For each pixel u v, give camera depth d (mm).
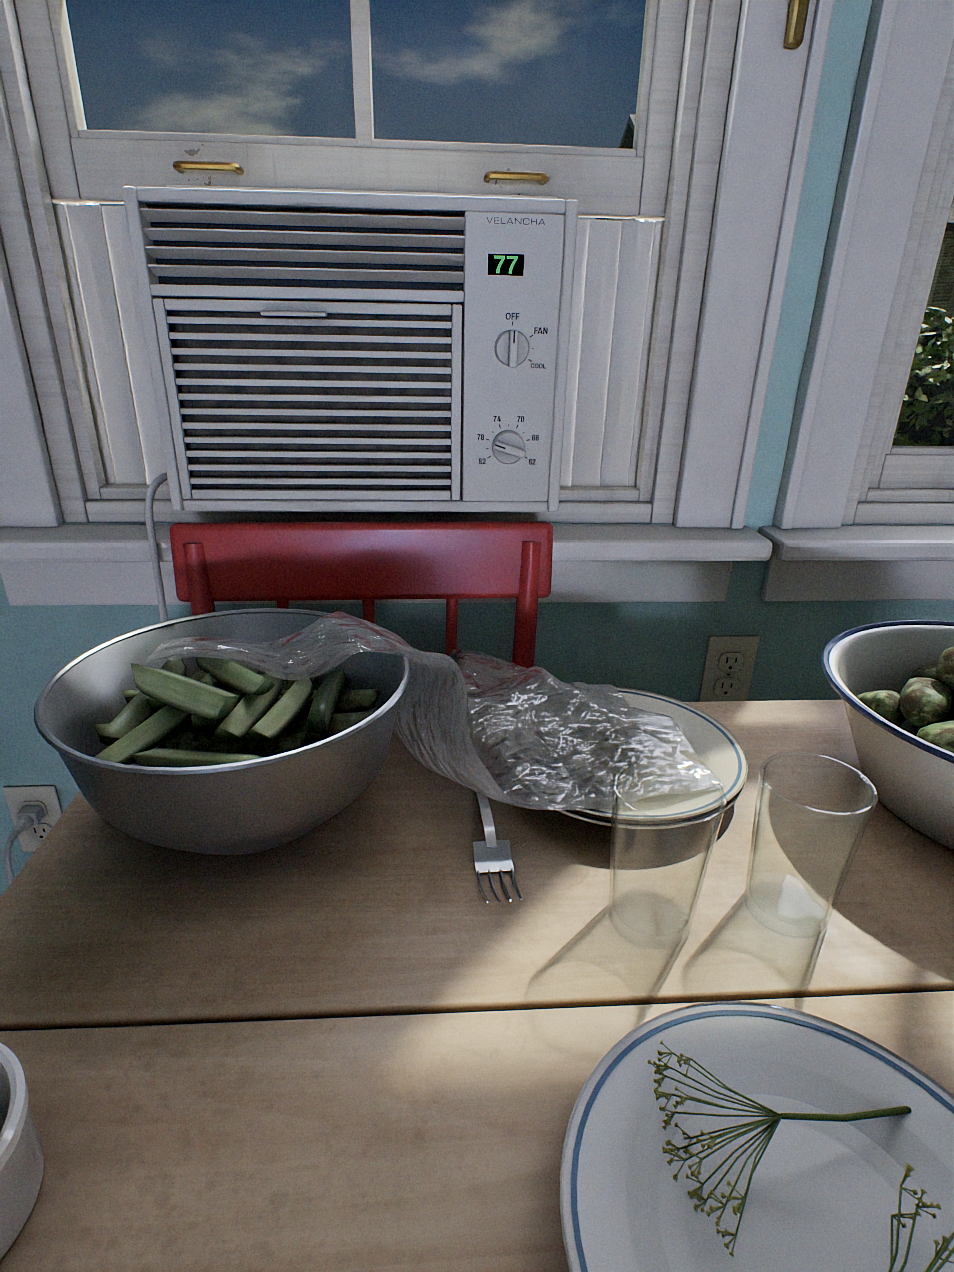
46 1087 336
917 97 714
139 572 867
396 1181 302
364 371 704
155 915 434
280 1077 343
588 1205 280
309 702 516
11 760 981
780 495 886
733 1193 294
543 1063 352
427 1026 369
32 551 790
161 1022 371
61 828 506
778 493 893
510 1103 333
